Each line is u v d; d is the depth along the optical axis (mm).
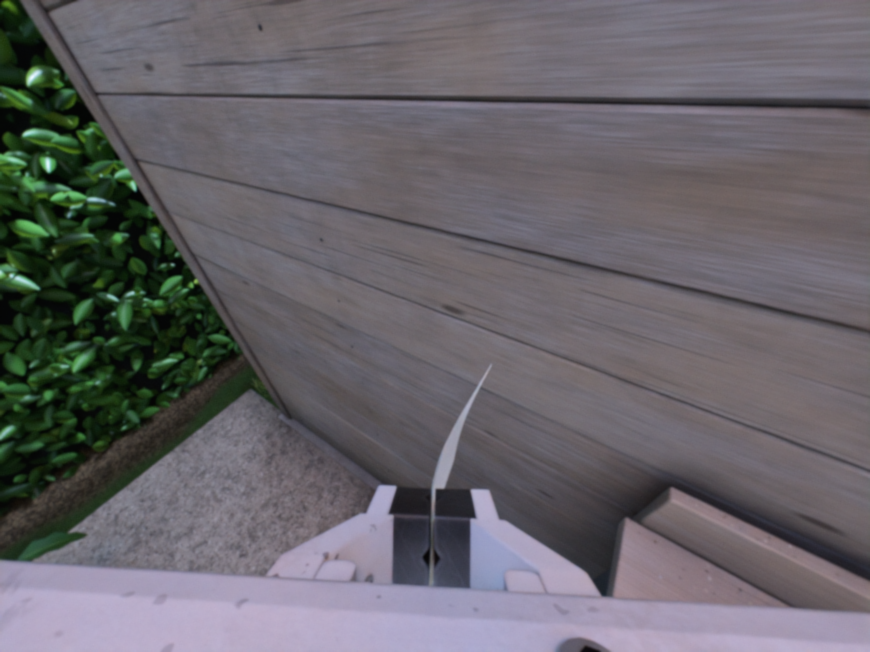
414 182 328
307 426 1348
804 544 321
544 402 414
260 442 1365
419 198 336
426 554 71
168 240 1329
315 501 1172
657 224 231
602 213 247
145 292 1309
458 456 663
